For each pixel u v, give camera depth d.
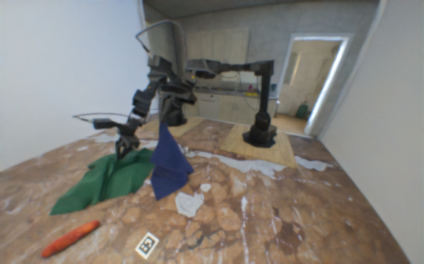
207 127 0.885
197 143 0.677
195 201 0.367
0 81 0.376
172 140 0.361
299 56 3.411
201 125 0.917
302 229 0.301
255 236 0.287
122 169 0.443
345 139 0.541
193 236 0.284
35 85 0.473
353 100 0.534
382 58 0.408
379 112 0.396
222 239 0.280
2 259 0.200
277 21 2.048
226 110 2.673
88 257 0.234
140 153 0.552
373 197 0.358
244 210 0.346
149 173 0.460
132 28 0.802
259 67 0.429
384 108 0.379
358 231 0.292
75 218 0.300
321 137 0.741
